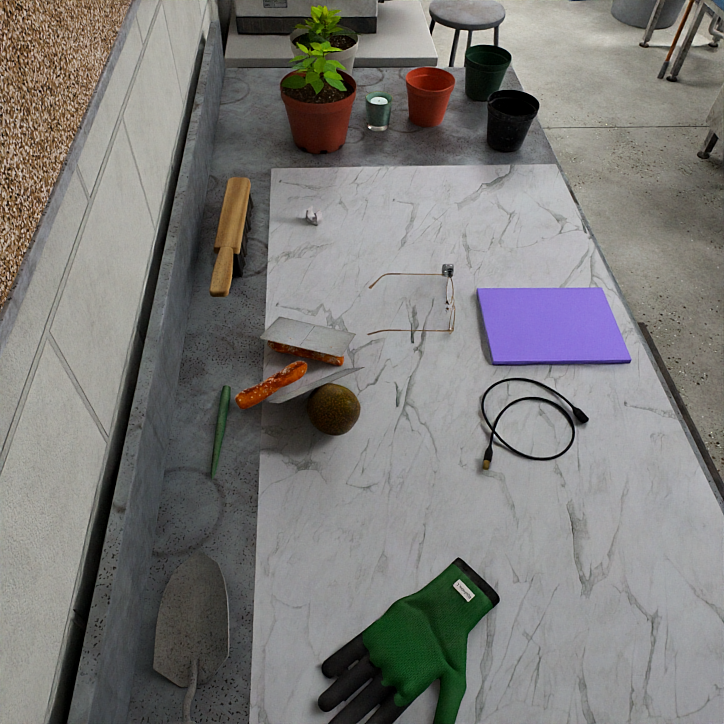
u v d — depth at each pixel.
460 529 0.804
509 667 0.699
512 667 0.699
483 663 0.701
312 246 1.156
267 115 1.455
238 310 1.046
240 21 1.784
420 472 0.856
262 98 1.506
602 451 0.886
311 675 0.688
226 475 0.846
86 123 0.654
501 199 1.267
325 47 1.251
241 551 0.778
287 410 0.916
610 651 0.713
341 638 0.714
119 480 0.704
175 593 0.737
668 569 0.777
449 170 1.329
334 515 0.811
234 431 0.892
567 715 0.670
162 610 0.719
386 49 1.785
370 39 1.825
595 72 3.590
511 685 0.687
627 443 0.896
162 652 0.692
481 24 2.503
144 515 0.744
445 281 1.105
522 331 1.018
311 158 1.345
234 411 0.914
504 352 0.988
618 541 0.799
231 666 0.693
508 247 1.170
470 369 0.977
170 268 0.933
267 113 1.461
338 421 0.835
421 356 0.991
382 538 0.793
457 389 0.950
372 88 1.553
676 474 0.865
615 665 0.704
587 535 0.804
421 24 1.903
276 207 1.229
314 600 0.741
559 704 0.677
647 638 0.724
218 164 1.321
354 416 0.844
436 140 1.406
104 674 0.595
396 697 0.663
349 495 0.831
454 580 0.744
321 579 0.757
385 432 0.896
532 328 1.023
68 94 0.618
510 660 0.704
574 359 0.982
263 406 0.920
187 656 0.696
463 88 1.567
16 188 0.503
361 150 1.371
